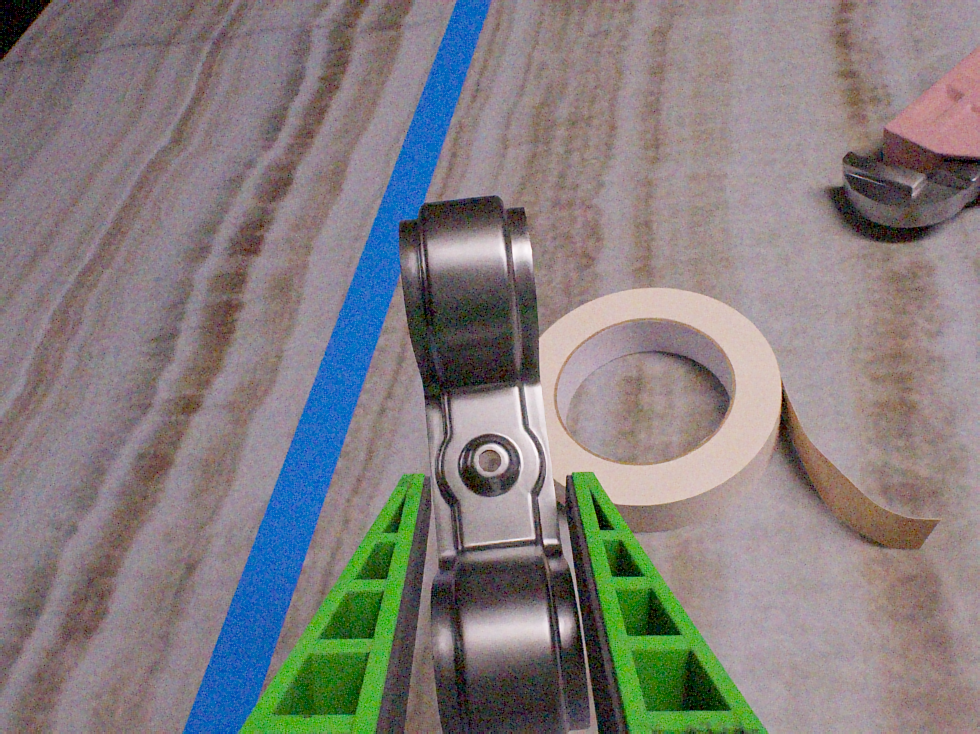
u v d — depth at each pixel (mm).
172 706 298
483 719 129
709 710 97
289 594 313
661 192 392
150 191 494
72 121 567
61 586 341
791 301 338
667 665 102
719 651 265
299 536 327
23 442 395
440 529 161
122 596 331
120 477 368
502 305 148
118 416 390
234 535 335
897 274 333
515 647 129
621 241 380
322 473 343
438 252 147
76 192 513
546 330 360
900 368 309
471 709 128
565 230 393
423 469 332
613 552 129
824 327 327
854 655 255
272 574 320
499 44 498
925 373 305
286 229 443
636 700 92
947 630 253
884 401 302
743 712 90
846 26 432
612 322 328
